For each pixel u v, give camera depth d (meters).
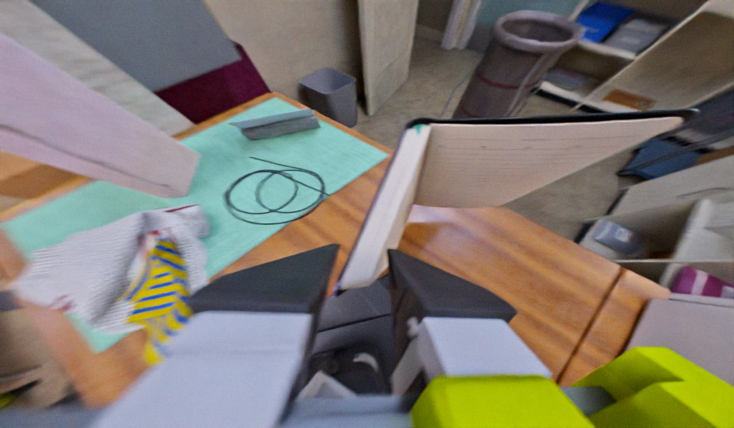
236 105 0.607
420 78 1.936
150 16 0.320
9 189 1.017
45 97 0.187
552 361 0.230
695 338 0.198
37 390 0.891
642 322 0.240
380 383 0.157
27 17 0.211
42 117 0.184
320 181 0.330
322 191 0.319
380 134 1.603
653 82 1.603
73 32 0.287
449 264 0.278
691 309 0.217
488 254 0.284
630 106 1.601
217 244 0.285
